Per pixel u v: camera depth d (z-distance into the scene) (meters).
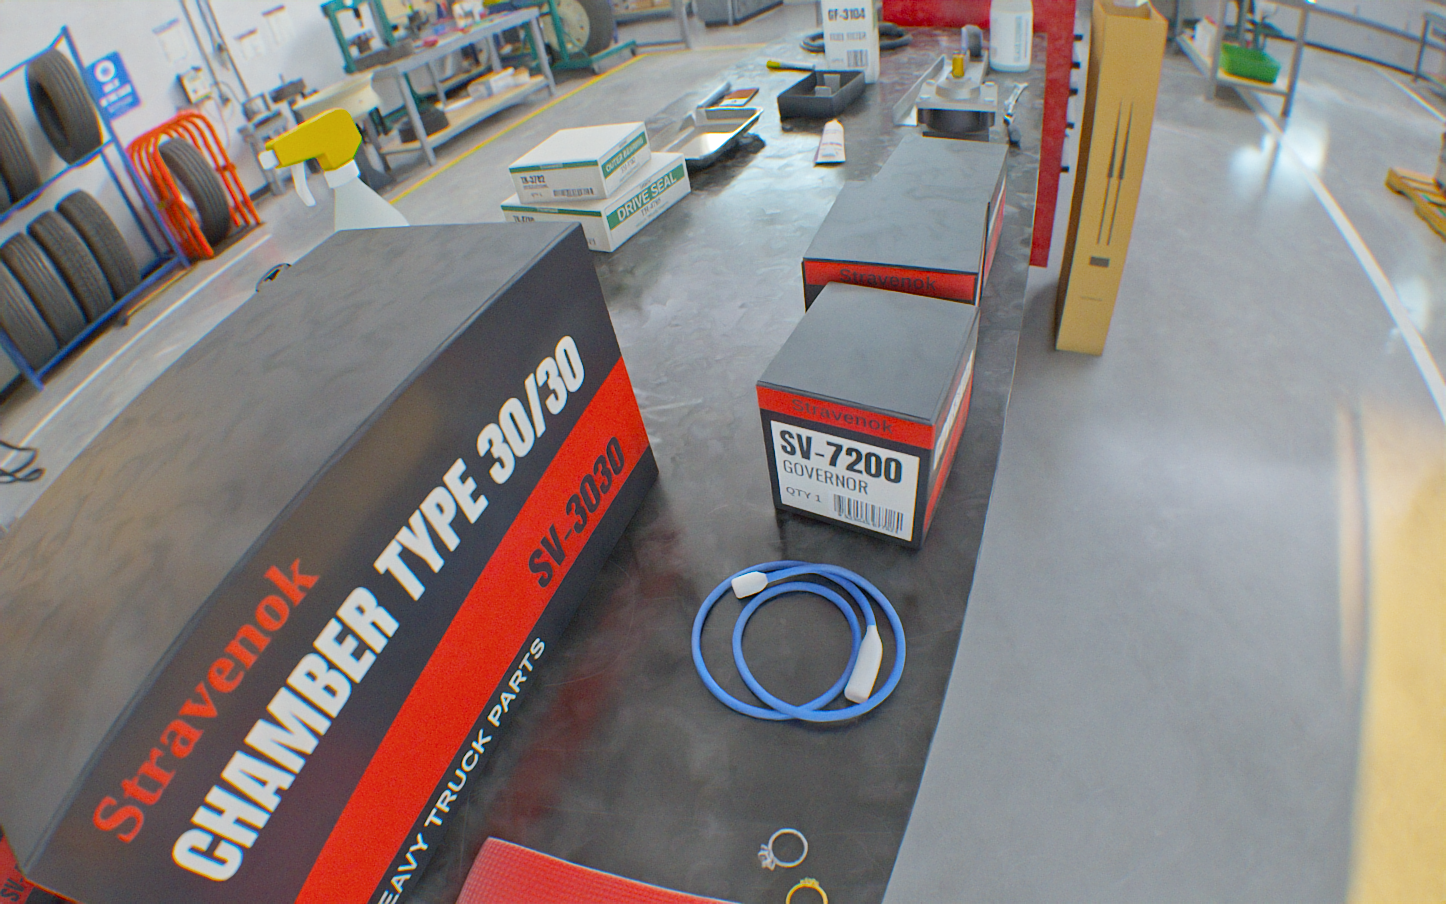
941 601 0.392
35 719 0.161
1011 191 0.779
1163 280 2.207
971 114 0.706
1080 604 1.370
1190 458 1.598
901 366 0.378
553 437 0.375
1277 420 1.629
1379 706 0.998
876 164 0.890
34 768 0.146
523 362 0.339
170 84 4.425
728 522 0.465
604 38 6.216
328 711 0.247
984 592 1.443
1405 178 2.507
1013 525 1.560
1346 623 1.156
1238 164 2.926
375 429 0.255
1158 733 1.123
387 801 0.283
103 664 0.178
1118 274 1.737
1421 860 0.740
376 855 0.277
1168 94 3.873
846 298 0.438
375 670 0.271
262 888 0.212
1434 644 1.035
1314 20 5.166
